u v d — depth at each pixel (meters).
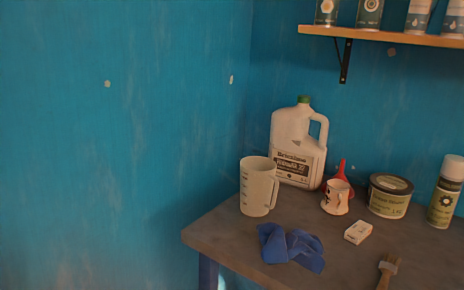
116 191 0.932
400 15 0.992
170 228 1.180
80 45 0.739
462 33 0.778
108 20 0.781
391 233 0.940
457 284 0.765
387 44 1.034
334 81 1.162
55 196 0.780
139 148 0.965
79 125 0.787
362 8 0.879
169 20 0.937
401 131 1.081
